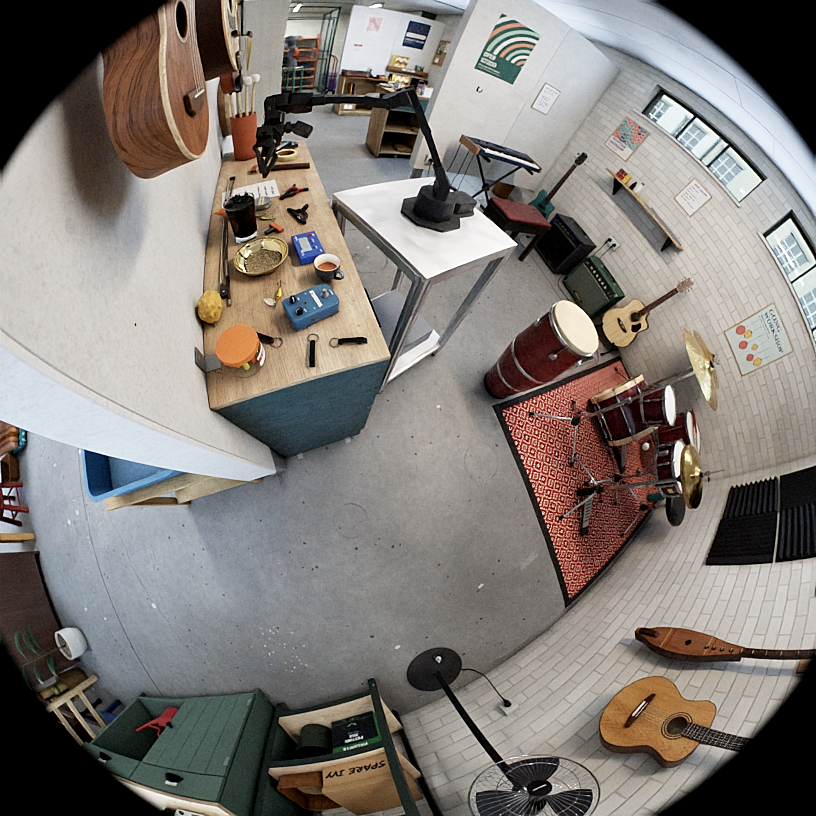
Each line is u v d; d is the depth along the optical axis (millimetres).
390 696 943
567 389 1877
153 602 765
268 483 1181
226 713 517
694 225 1096
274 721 615
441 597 1214
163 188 256
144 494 548
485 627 1204
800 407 592
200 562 949
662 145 910
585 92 1020
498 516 1435
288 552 1105
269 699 765
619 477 1566
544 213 2278
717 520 1073
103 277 147
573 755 322
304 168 759
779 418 809
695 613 625
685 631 535
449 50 781
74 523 679
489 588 1288
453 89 1111
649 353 1997
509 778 244
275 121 355
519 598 1305
